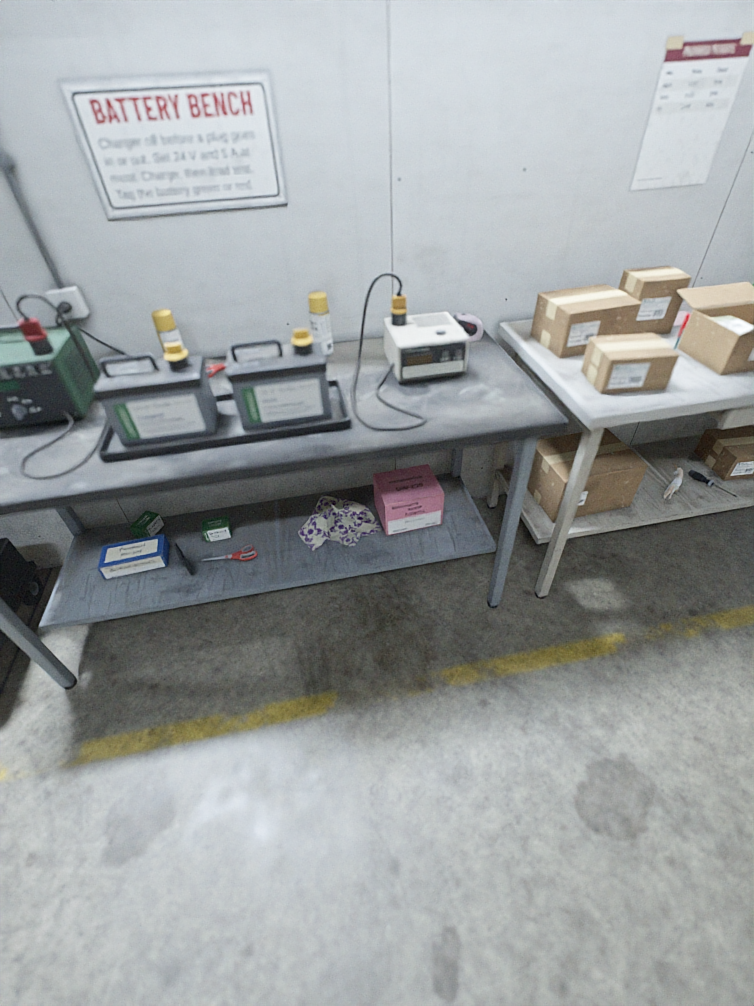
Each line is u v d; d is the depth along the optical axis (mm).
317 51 1217
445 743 1555
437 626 1882
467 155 1432
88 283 1463
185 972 1177
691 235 1729
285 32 1183
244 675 1758
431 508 1874
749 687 1654
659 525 2243
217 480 1195
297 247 1508
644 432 2346
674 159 1546
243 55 1196
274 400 1259
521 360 1781
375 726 1604
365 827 1390
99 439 1293
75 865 1347
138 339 1600
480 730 1581
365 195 1449
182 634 1899
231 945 1210
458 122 1373
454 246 1598
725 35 1357
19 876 1333
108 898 1290
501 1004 1116
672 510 1962
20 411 1309
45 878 1327
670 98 1431
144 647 1861
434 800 1435
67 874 1332
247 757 1546
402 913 1244
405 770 1499
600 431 1404
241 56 1196
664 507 1977
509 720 1602
